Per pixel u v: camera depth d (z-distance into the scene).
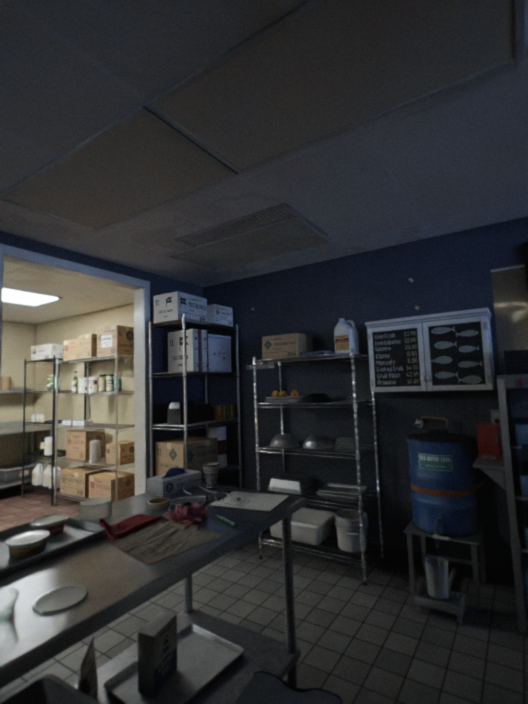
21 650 0.761
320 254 3.291
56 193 2.109
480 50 1.282
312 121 1.601
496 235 2.744
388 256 3.153
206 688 1.469
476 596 2.320
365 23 1.171
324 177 2.061
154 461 3.510
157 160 1.837
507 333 2.673
